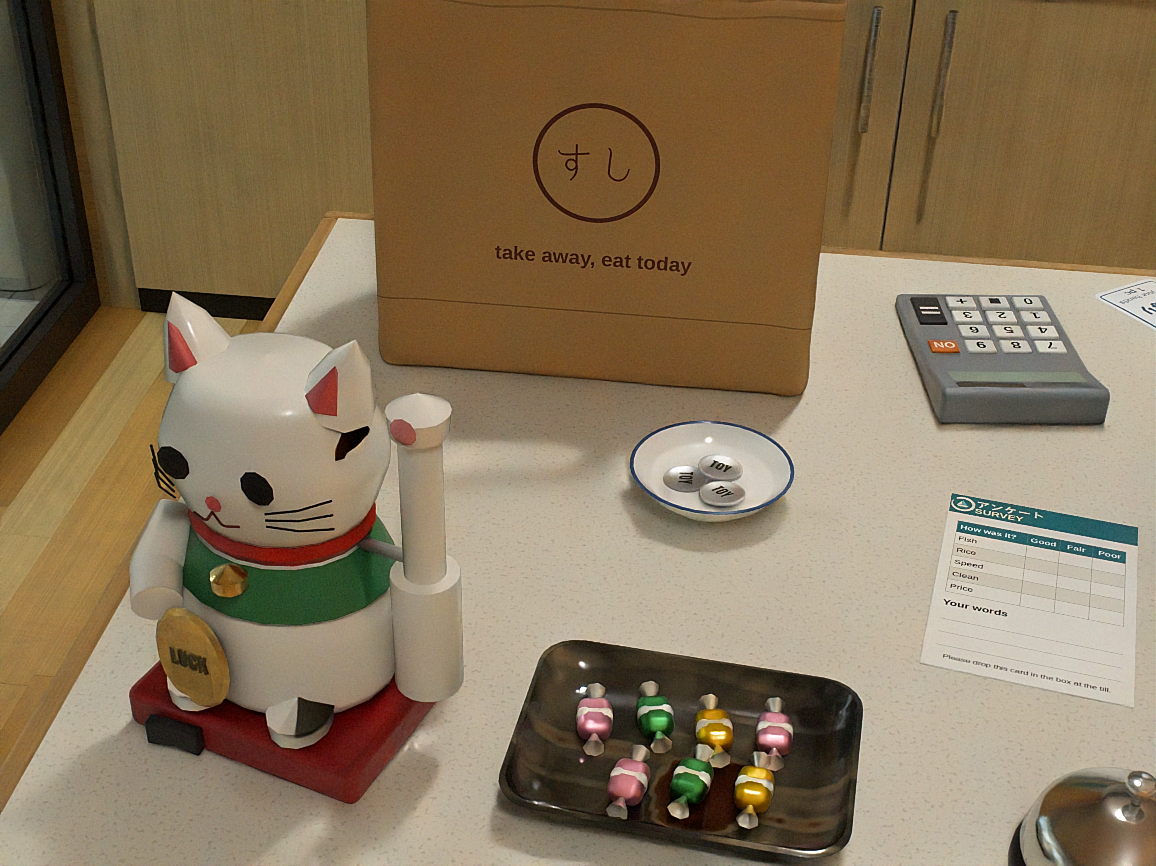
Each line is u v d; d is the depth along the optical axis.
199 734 0.704
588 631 0.789
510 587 0.817
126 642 0.777
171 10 2.633
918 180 2.188
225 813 0.686
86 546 2.382
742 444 0.905
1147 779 0.629
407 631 0.669
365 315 1.049
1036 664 0.773
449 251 0.952
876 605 0.810
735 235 0.925
